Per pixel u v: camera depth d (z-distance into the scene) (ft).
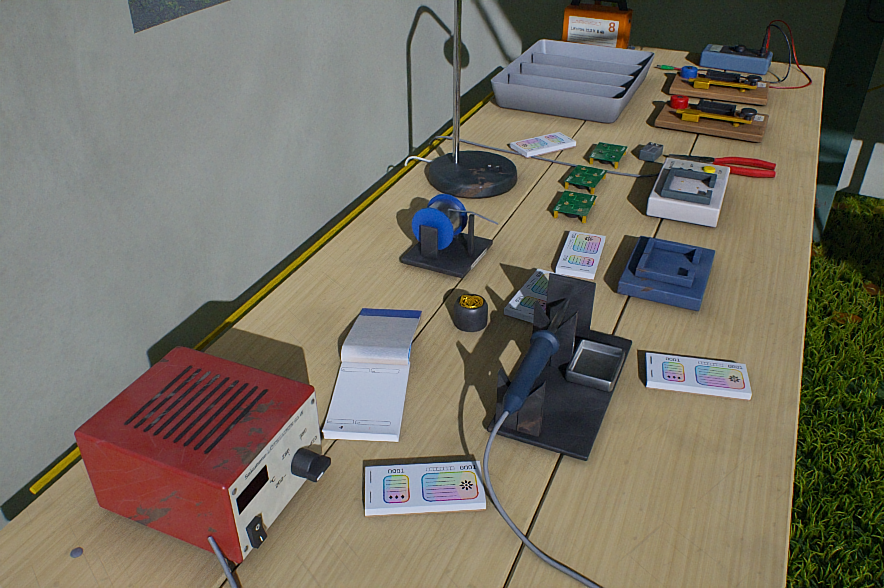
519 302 3.059
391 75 4.743
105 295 2.983
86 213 2.803
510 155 4.357
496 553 2.096
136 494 2.066
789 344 2.889
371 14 4.376
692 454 2.410
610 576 2.036
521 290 3.132
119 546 2.109
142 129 2.988
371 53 4.476
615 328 2.983
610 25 5.937
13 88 2.416
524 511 2.218
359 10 4.257
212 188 3.471
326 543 2.121
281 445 2.091
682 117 4.654
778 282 3.251
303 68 3.890
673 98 4.821
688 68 5.332
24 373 2.698
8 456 2.716
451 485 2.257
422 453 2.409
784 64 5.816
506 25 6.602
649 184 4.048
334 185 4.446
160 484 1.988
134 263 3.101
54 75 2.547
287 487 2.178
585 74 5.161
